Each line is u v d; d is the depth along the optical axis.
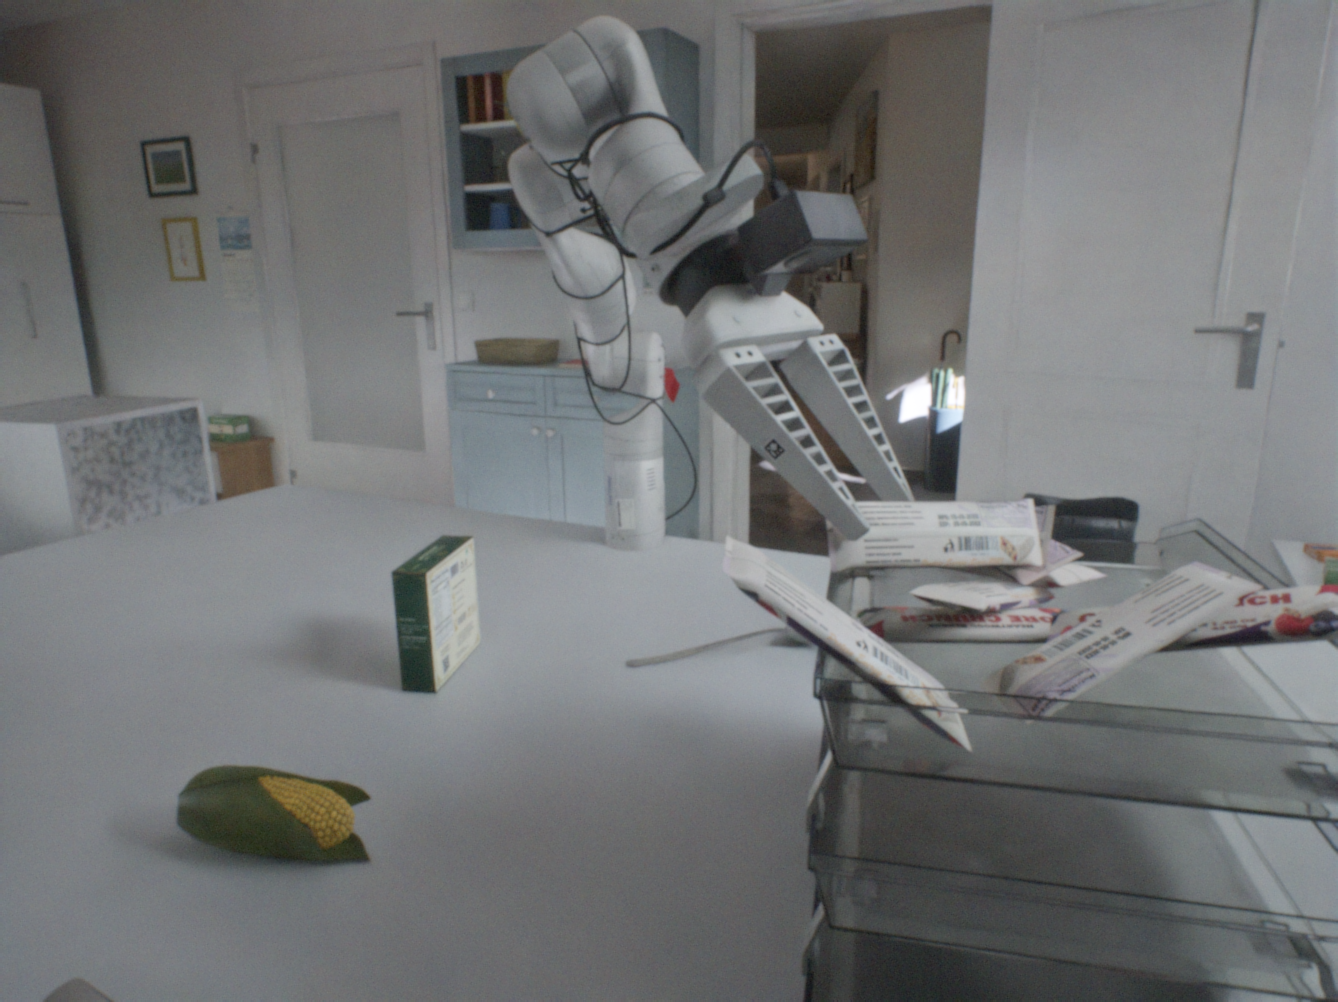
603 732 0.827
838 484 0.523
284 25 3.782
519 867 0.639
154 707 0.883
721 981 0.535
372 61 3.610
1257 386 2.362
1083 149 2.501
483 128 3.208
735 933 0.574
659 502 1.369
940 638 0.535
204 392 4.547
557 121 0.608
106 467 2.353
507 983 0.535
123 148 4.394
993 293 2.732
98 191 4.549
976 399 2.832
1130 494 2.609
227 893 0.615
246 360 4.357
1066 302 2.610
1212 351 2.404
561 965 0.548
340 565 1.312
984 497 2.881
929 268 4.978
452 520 1.548
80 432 2.273
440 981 0.537
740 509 3.432
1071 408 2.661
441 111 3.538
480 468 3.409
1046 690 0.455
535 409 3.232
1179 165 2.369
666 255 0.553
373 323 3.968
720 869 0.635
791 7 2.862
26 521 2.312
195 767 0.774
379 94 3.650
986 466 2.856
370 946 0.565
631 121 0.588
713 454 3.343
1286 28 2.176
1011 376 2.750
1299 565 2.172
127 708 0.881
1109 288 2.532
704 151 3.104
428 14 3.462
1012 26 2.549
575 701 0.888
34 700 0.899
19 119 4.347
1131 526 2.132
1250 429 2.391
